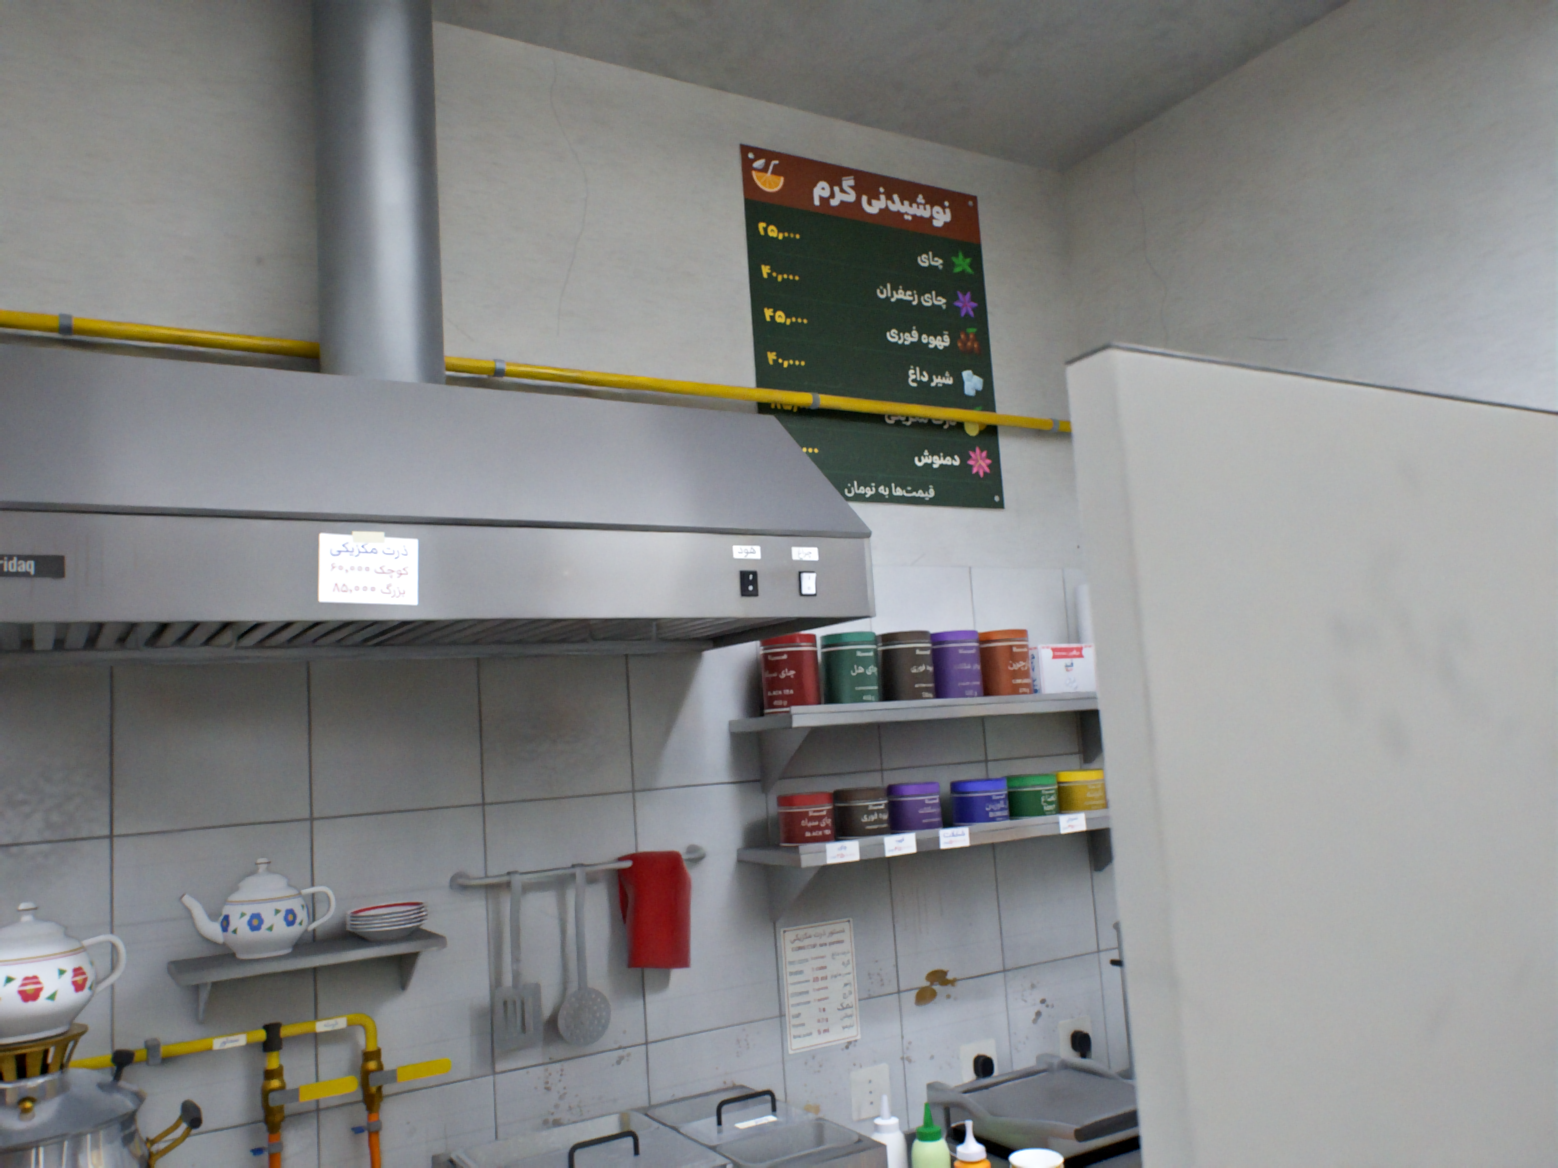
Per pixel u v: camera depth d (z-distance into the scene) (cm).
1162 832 45.7
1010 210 267.5
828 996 217.0
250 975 158.5
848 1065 217.4
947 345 252.1
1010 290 264.2
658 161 223.0
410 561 138.0
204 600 126.6
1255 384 52.1
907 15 211.9
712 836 209.8
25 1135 125.4
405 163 173.1
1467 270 198.6
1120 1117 181.2
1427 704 55.3
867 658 213.3
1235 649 49.1
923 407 240.7
